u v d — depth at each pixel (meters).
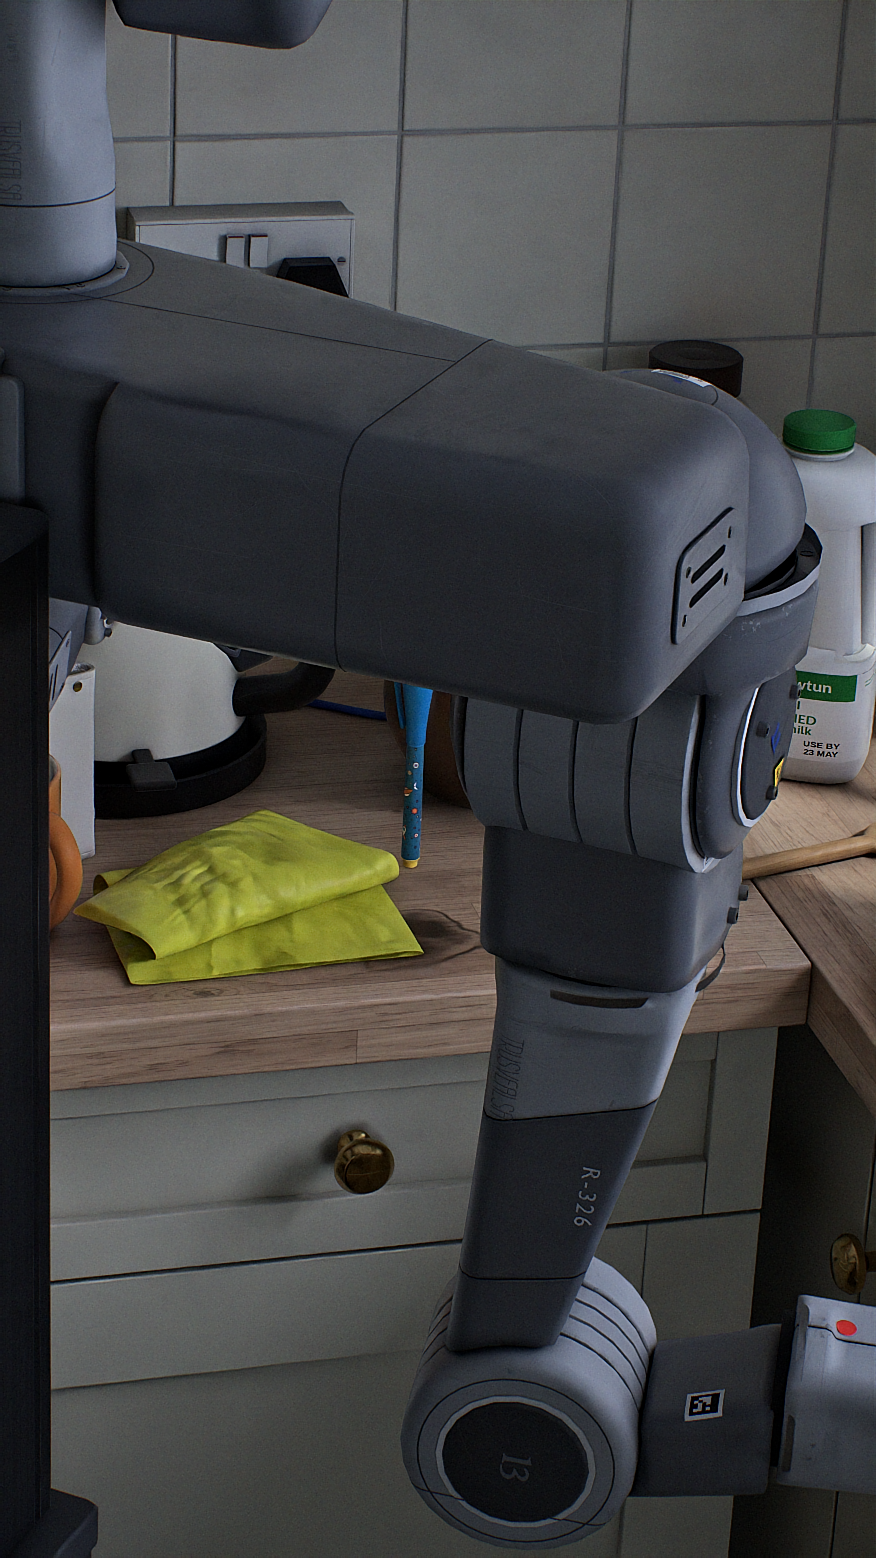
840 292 2.500
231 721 2.146
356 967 1.959
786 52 2.415
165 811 2.116
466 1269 1.339
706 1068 2.057
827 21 2.413
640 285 2.460
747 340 2.500
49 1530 1.287
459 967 1.964
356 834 2.109
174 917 1.949
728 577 1.126
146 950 1.957
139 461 1.110
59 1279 1.999
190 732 2.118
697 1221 2.092
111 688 2.092
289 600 1.107
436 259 2.415
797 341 2.509
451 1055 1.954
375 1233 2.039
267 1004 1.916
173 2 1.192
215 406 1.108
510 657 1.084
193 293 1.209
